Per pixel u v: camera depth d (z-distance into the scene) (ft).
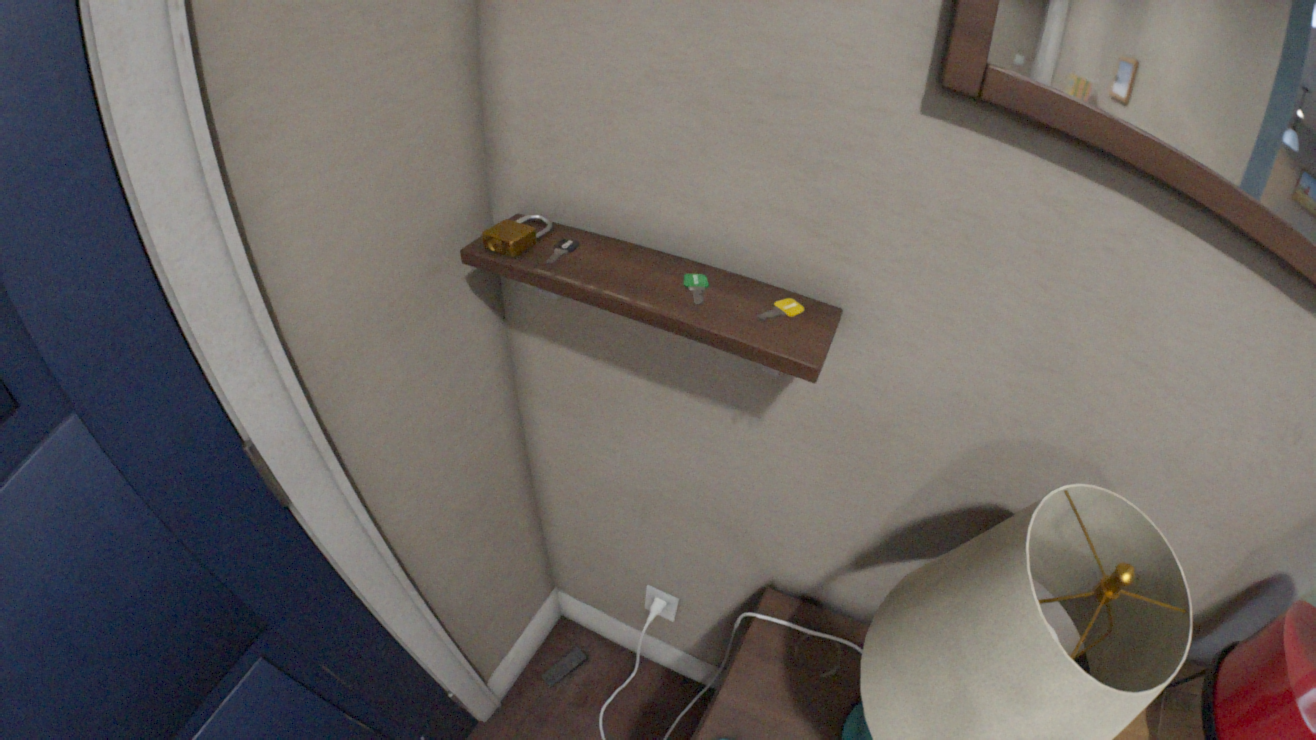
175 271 0.947
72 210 0.655
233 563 1.357
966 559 1.281
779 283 1.680
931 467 1.800
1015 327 1.354
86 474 0.828
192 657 1.212
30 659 0.620
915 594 1.420
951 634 1.142
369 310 1.665
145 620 1.031
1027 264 1.234
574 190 1.827
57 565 0.743
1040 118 0.943
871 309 1.573
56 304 0.679
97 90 0.601
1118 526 1.173
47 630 0.692
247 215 1.119
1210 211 0.829
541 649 4.231
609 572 3.538
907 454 1.822
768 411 2.023
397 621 2.270
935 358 1.554
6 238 0.513
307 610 1.731
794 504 2.265
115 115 0.654
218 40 0.823
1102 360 1.243
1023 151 1.072
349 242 1.485
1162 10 0.614
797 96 1.293
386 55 1.303
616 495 2.880
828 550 2.346
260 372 1.283
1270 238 0.691
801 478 2.152
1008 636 0.963
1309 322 0.725
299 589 1.672
